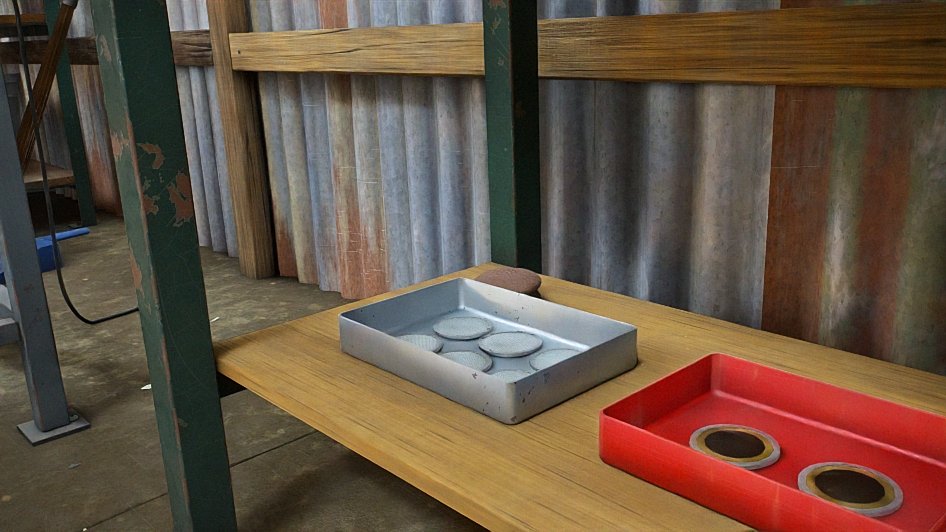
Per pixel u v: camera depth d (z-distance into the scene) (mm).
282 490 917
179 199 694
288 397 661
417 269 1370
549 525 478
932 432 516
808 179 862
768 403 598
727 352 710
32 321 1028
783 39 783
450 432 592
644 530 469
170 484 771
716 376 625
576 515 486
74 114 2177
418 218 1343
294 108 1566
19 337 1026
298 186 1609
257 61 1509
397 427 603
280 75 1556
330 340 777
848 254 836
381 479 930
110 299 1615
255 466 970
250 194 1659
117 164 691
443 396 650
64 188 2696
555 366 613
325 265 1596
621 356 668
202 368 735
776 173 871
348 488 915
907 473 511
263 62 1493
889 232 814
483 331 763
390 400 647
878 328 843
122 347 1361
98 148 2378
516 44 921
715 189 933
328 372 705
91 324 1478
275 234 1742
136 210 682
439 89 1235
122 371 1263
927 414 516
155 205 681
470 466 545
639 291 1054
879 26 718
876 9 716
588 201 1093
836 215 833
